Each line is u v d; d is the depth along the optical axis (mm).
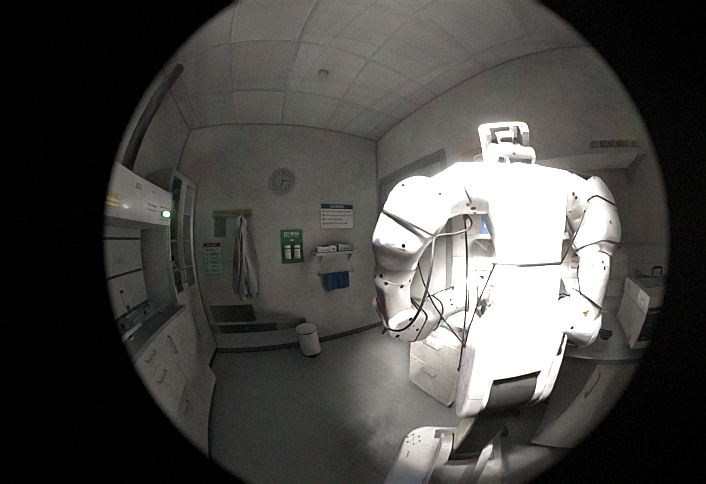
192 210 920
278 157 1549
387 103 1461
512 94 682
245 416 395
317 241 1869
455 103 1139
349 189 2096
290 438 391
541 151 660
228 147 1144
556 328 165
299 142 1679
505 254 252
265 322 1449
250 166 1360
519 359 183
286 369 1183
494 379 192
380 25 455
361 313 2184
